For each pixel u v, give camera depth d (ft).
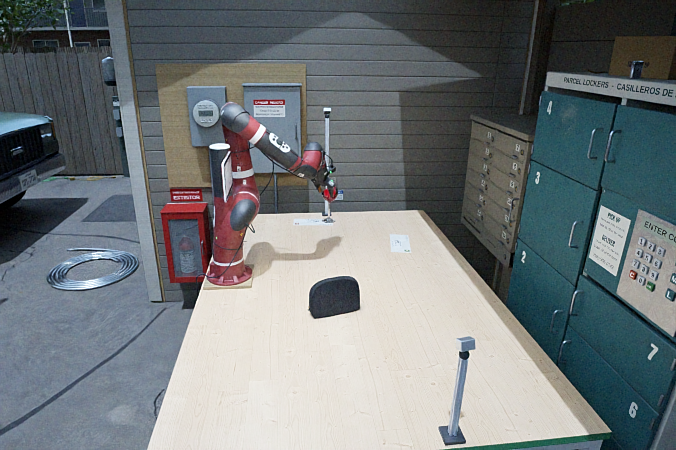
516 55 9.871
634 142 4.475
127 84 9.321
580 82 5.433
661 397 4.158
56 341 9.652
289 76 9.569
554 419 4.252
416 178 10.703
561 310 5.786
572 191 5.538
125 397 8.137
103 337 9.831
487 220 8.560
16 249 14.051
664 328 4.133
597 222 5.104
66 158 21.855
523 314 6.829
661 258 4.162
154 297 11.150
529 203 6.603
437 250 7.901
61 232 15.411
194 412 4.301
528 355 5.172
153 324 10.341
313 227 8.853
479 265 11.715
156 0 8.854
